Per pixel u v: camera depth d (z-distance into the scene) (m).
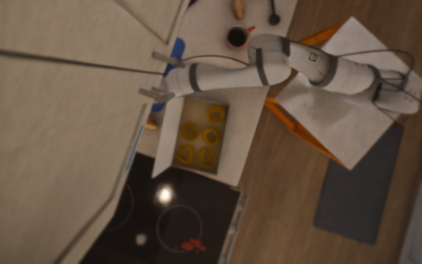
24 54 0.180
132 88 0.413
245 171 1.945
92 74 0.260
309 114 1.100
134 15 0.342
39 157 0.233
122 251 1.031
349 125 1.096
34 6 0.155
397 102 0.783
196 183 1.049
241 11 1.068
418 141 1.956
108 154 0.438
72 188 0.333
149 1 0.381
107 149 0.423
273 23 1.093
